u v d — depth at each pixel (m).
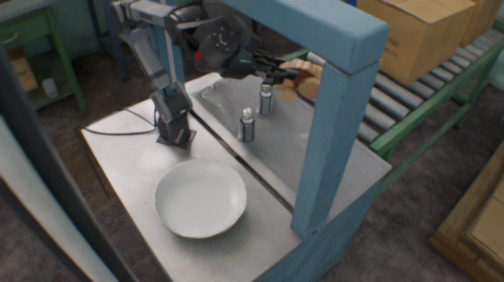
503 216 1.387
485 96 2.425
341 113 0.479
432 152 1.953
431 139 1.702
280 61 0.761
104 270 0.301
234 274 0.696
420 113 1.121
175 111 0.863
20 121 0.184
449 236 1.398
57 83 1.997
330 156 0.549
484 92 2.464
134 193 0.831
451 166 1.876
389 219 1.609
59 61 2.184
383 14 1.156
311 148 0.570
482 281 1.324
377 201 1.686
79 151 1.837
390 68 1.242
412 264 1.435
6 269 1.299
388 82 1.237
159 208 0.769
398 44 1.164
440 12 1.111
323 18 0.422
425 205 1.673
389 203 1.678
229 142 0.974
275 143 0.978
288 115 1.067
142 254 1.425
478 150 1.983
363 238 1.532
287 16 0.467
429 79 1.285
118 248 1.436
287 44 2.778
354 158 0.948
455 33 1.267
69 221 0.241
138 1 0.738
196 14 0.618
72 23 2.346
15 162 0.176
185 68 2.465
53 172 0.222
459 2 1.219
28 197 0.195
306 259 0.905
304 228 0.725
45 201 0.208
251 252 0.735
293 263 0.832
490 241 1.294
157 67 0.852
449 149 1.978
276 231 0.776
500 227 1.344
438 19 1.064
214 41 0.566
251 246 0.746
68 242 0.243
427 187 1.759
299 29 0.461
